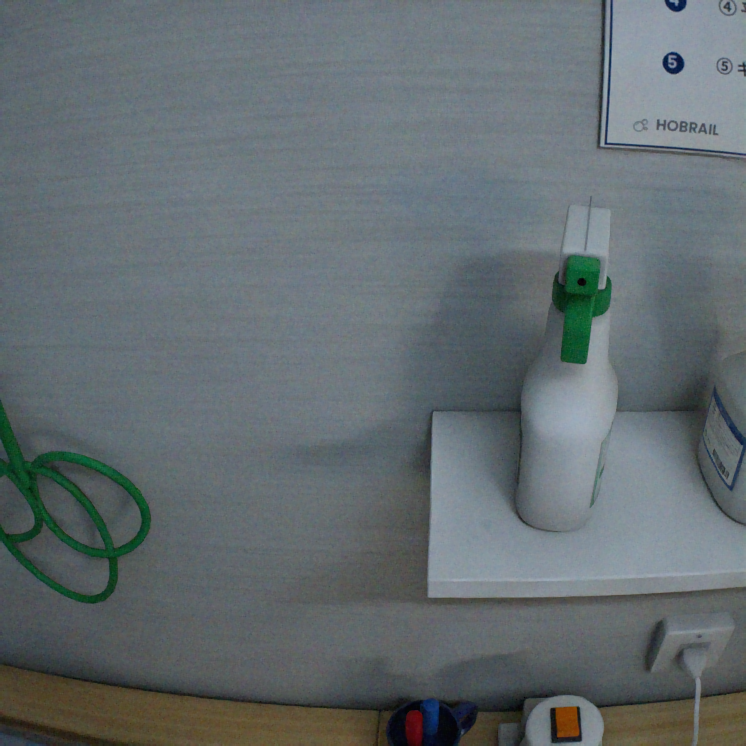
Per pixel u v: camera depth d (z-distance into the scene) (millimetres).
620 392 603
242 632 833
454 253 541
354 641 827
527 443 484
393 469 667
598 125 477
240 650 856
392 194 518
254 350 601
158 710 892
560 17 435
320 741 859
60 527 751
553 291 456
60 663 930
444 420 613
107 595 731
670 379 592
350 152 501
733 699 851
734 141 467
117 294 578
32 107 486
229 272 561
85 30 452
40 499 670
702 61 437
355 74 469
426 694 889
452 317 573
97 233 547
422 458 657
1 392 647
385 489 681
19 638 905
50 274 570
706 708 848
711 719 833
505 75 462
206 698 910
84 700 898
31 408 655
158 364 616
